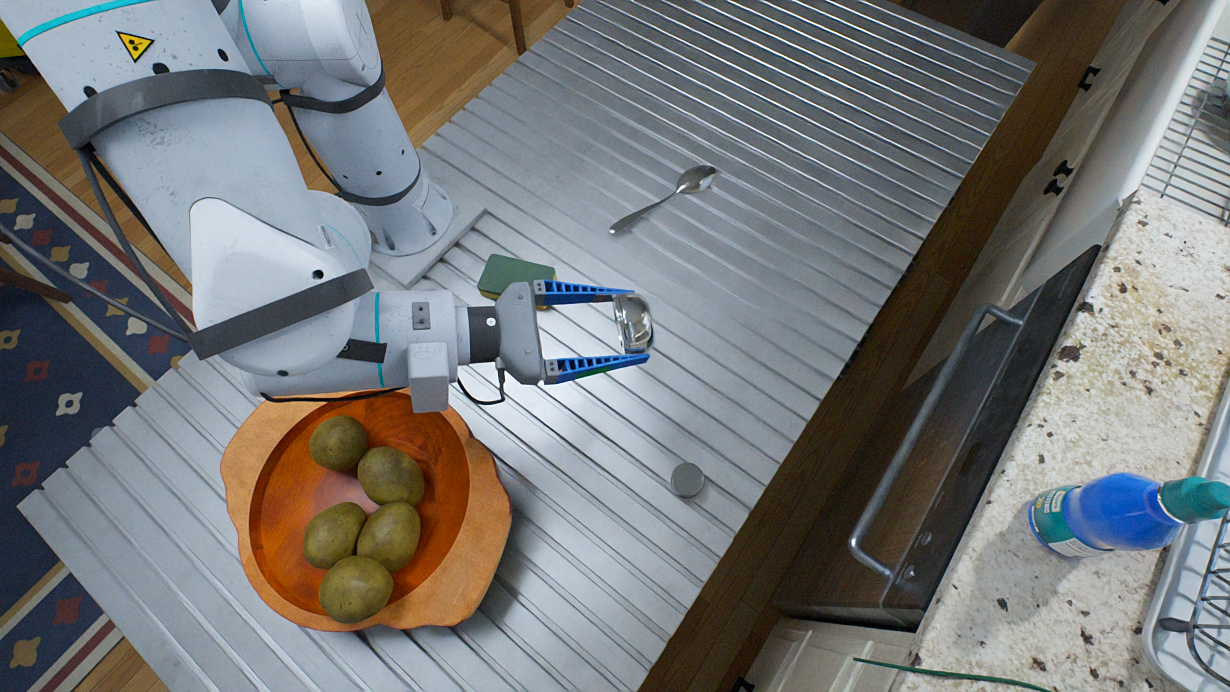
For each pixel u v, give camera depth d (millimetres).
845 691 744
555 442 852
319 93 691
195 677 740
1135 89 1122
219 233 368
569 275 969
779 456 833
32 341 1794
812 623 1084
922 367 1452
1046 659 577
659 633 755
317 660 744
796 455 1582
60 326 1813
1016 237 1393
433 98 2175
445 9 2303
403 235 949
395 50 2289
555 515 809
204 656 750
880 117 1090
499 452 848
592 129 1099
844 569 974
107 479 850
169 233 374
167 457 861
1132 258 761
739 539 1497
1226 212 1087
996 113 1085
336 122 731
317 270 408
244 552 721
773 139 1077
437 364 543
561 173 1058
